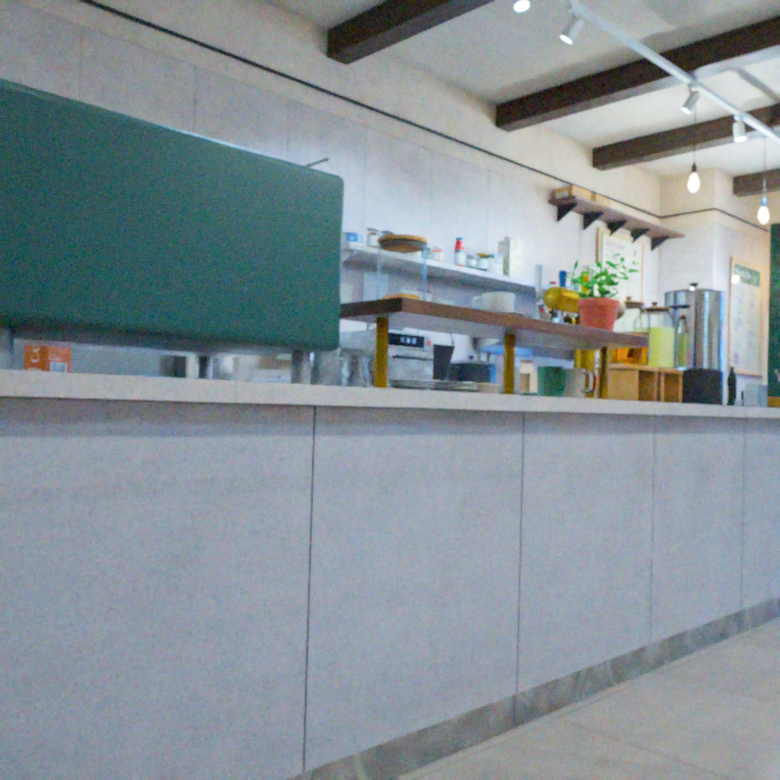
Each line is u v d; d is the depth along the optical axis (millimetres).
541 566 2250
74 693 1337
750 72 5233
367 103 5034
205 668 1509
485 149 5837
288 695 1644
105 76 3859
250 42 4429
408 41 4932
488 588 2089
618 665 2556
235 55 4328
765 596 3352
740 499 3173
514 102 5788
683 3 4380
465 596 2026
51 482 1309
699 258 7335
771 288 8022
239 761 1563
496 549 2111
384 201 5143
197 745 1498
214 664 1522
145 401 1422
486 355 5862
